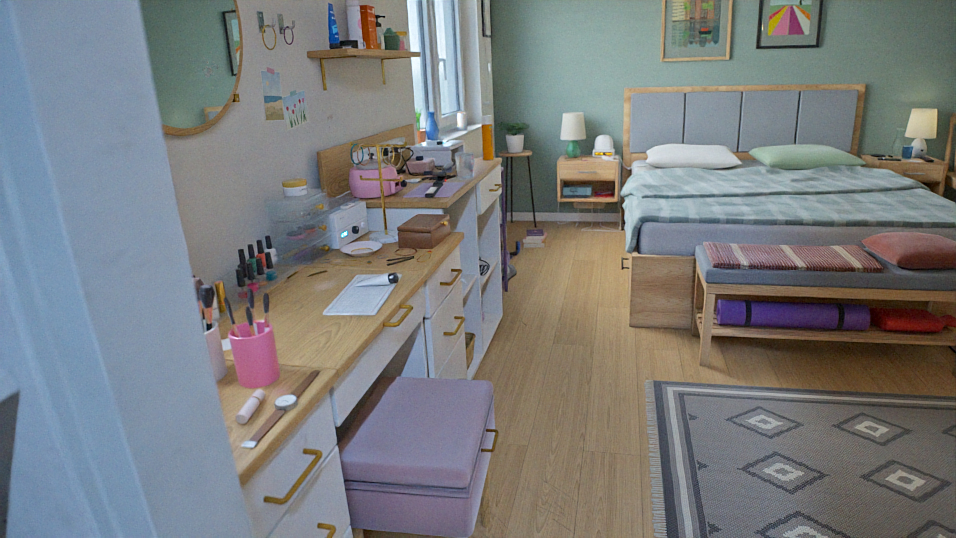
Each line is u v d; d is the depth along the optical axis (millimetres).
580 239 4426
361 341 1154
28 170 384
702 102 4366
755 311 2471
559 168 4478
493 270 2903
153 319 478
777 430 2030
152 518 478
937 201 2836
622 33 4388
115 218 437
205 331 1050
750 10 4136
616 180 4409
